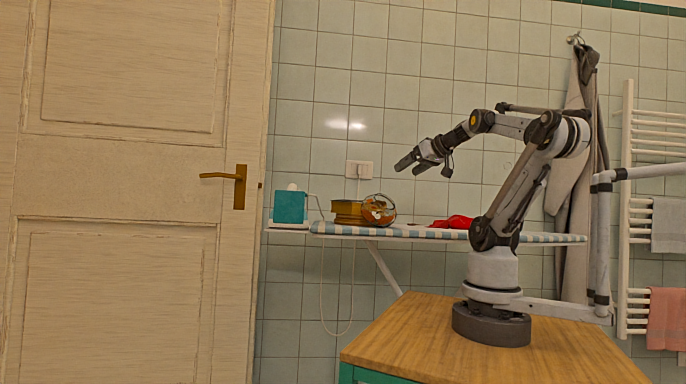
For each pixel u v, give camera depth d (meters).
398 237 0.936
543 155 0.506
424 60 1.386
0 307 0.981
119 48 1.054
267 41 1.129
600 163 1.347
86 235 1.027
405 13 1.382
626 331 1.360
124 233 1.051
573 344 0.631
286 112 1.316
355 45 1.354
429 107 1.383
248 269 1.089
